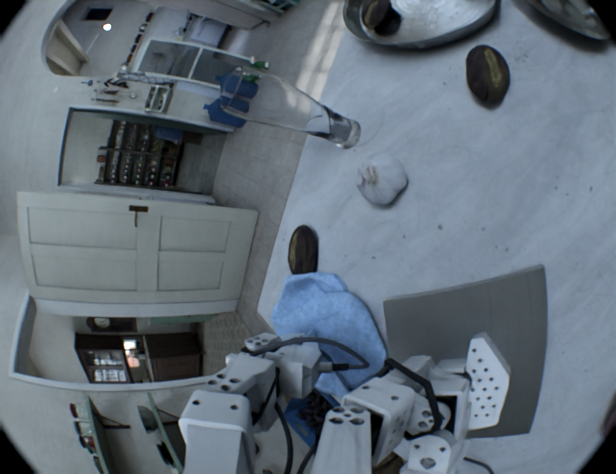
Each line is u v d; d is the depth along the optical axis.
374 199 0.229
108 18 2.253
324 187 0.321
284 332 0.310
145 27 2.891
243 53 2.899
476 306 0.161
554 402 0.082
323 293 0.302
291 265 0.331
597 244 0.083
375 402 0.107
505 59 0.135
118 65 3.139
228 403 0.102
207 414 0.088
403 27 0.219
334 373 0.249
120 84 1.588
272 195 1.971
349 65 0.293
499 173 0.161
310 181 0.342
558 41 0.071
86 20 1.858
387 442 0.097
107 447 0.471
